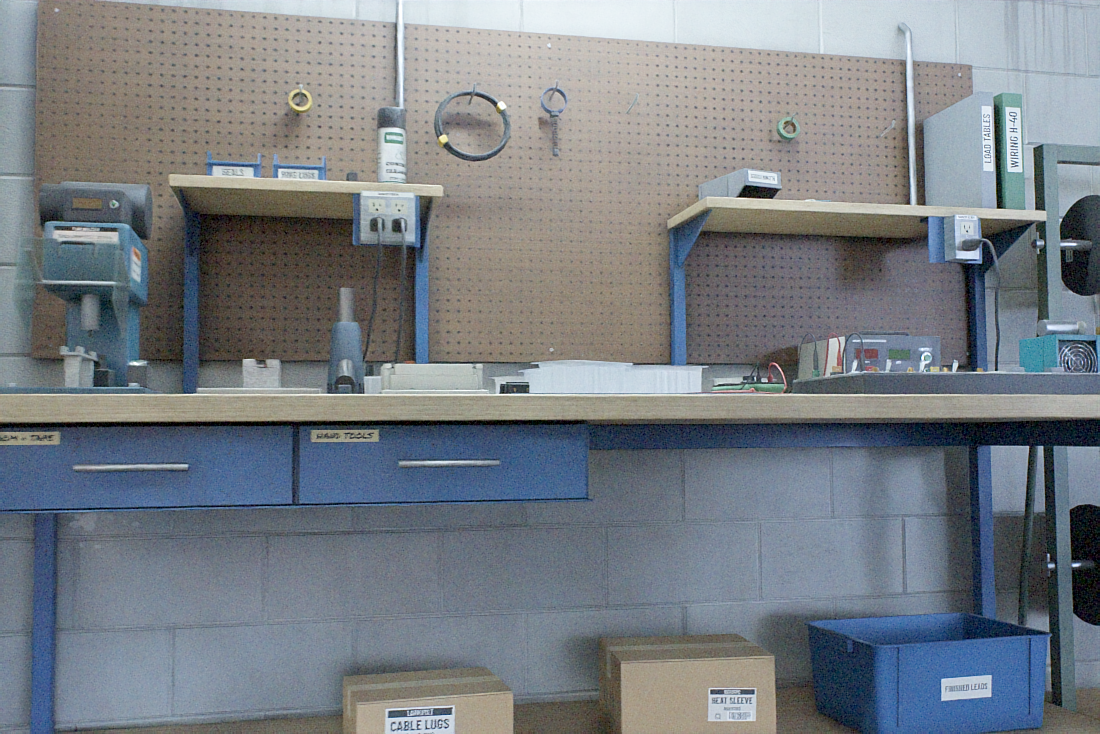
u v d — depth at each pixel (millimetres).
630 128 2768
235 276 2537
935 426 2830
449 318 2639
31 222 2472
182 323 2505
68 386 1898
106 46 2504
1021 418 2146
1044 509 2990
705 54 2824
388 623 2591
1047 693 2861
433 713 2069
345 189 2320
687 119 2802
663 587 2743
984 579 2826
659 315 2755
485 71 2694
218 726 2407
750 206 2519
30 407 1689
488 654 2639
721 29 2865
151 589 2482
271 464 1808
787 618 2810
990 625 2528
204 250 2525
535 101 2718
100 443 1753
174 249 2511
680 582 2753
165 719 2475
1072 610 2690
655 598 2737
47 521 2350
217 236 2533
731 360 2790
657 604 2742
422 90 2658
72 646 2439
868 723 2275
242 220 2548
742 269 2811
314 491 1821
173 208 2516
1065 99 3080
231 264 2536
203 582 2507
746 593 2790
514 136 2701
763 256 2826
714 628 2766
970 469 2873
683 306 2734
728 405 1937
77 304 2130
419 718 2061
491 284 2667
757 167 2837
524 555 2672
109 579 2464
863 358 2363
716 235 2801
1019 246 3020
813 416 1971
